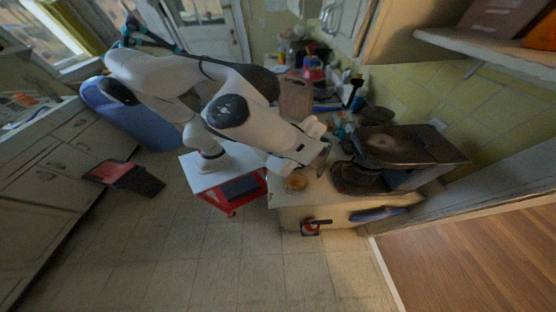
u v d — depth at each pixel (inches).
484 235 50.32
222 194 56.26
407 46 17.86
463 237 50.24
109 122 70.09
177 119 26.45
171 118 26.06
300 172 30.42
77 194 56.61
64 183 53.54
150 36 67.04
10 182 42.93
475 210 20.11
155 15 86.25
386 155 17.52
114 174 52.03
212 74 13.79
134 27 62.61
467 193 20.04
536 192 14.58
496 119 17.23
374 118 24.52
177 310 42.08
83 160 59.38
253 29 94.05
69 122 56.52
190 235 54.85
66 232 53.11
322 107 45.23
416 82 26.37
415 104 26.90
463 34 13.88
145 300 43.79
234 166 40.39
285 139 11.88
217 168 39.78
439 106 23.02
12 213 43.21
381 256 47.84
